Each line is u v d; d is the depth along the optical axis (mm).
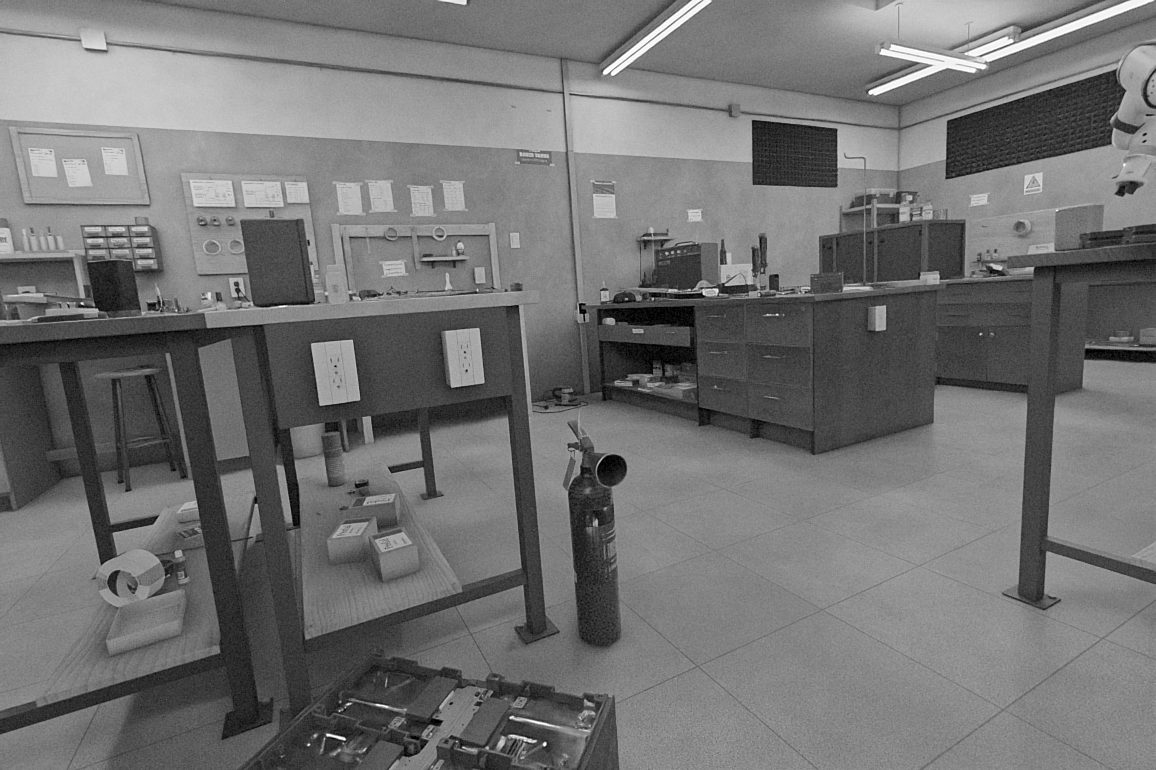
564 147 4422
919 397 2958
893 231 4135
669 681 1175
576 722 902
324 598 1257
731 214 5261
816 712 1062
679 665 1223
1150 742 942
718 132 5097
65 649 1462
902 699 1078
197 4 3237
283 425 1043
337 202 3721
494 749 846
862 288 2732
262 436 1056
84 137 3100
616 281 4761
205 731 1130
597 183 4587
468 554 1846
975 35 4463
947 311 3896
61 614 1647
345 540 1415
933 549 1652
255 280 1045
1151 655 1147
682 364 4069
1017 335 3537
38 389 3066
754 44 4328
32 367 3034
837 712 1058
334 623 1154
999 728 994
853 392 2710
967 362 3823
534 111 4280
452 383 1136
